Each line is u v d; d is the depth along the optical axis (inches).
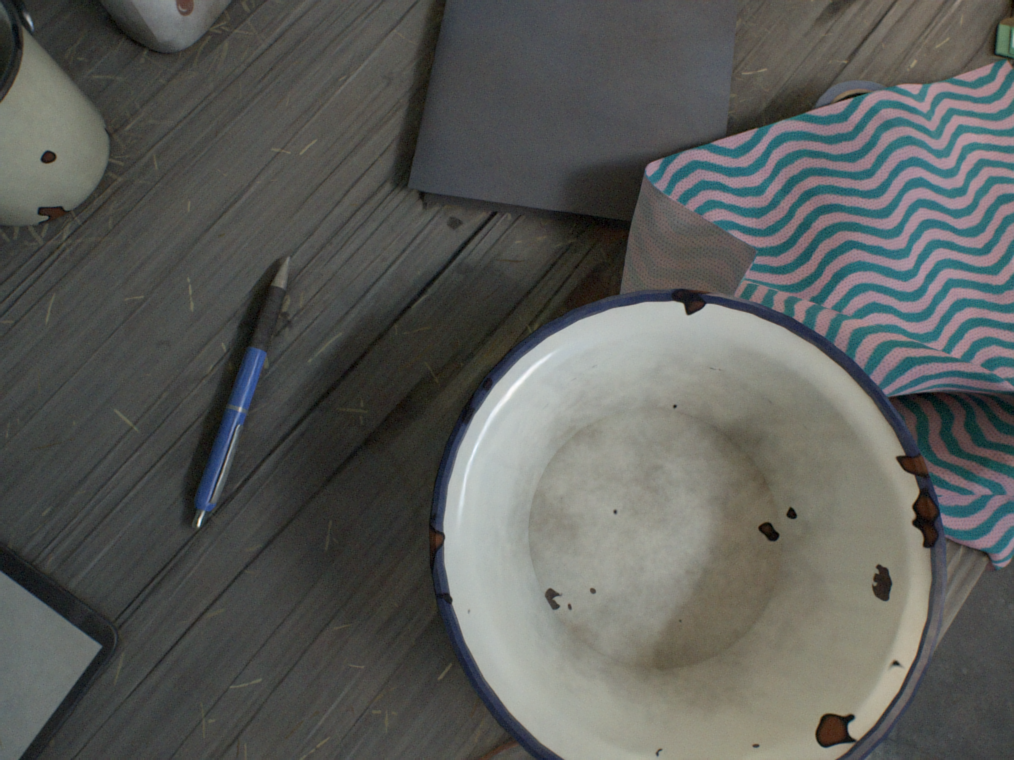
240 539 12.76
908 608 10.50
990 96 15.09
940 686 44.14
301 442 13.19
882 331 11.90
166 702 12.11
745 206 14.00
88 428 13.19
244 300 13.82
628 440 13.11
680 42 14.74
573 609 12.40
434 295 13.91
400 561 12.71
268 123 14.74
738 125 14.89
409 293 13.91
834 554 11.79
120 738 11.96
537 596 12.27
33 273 13.89
